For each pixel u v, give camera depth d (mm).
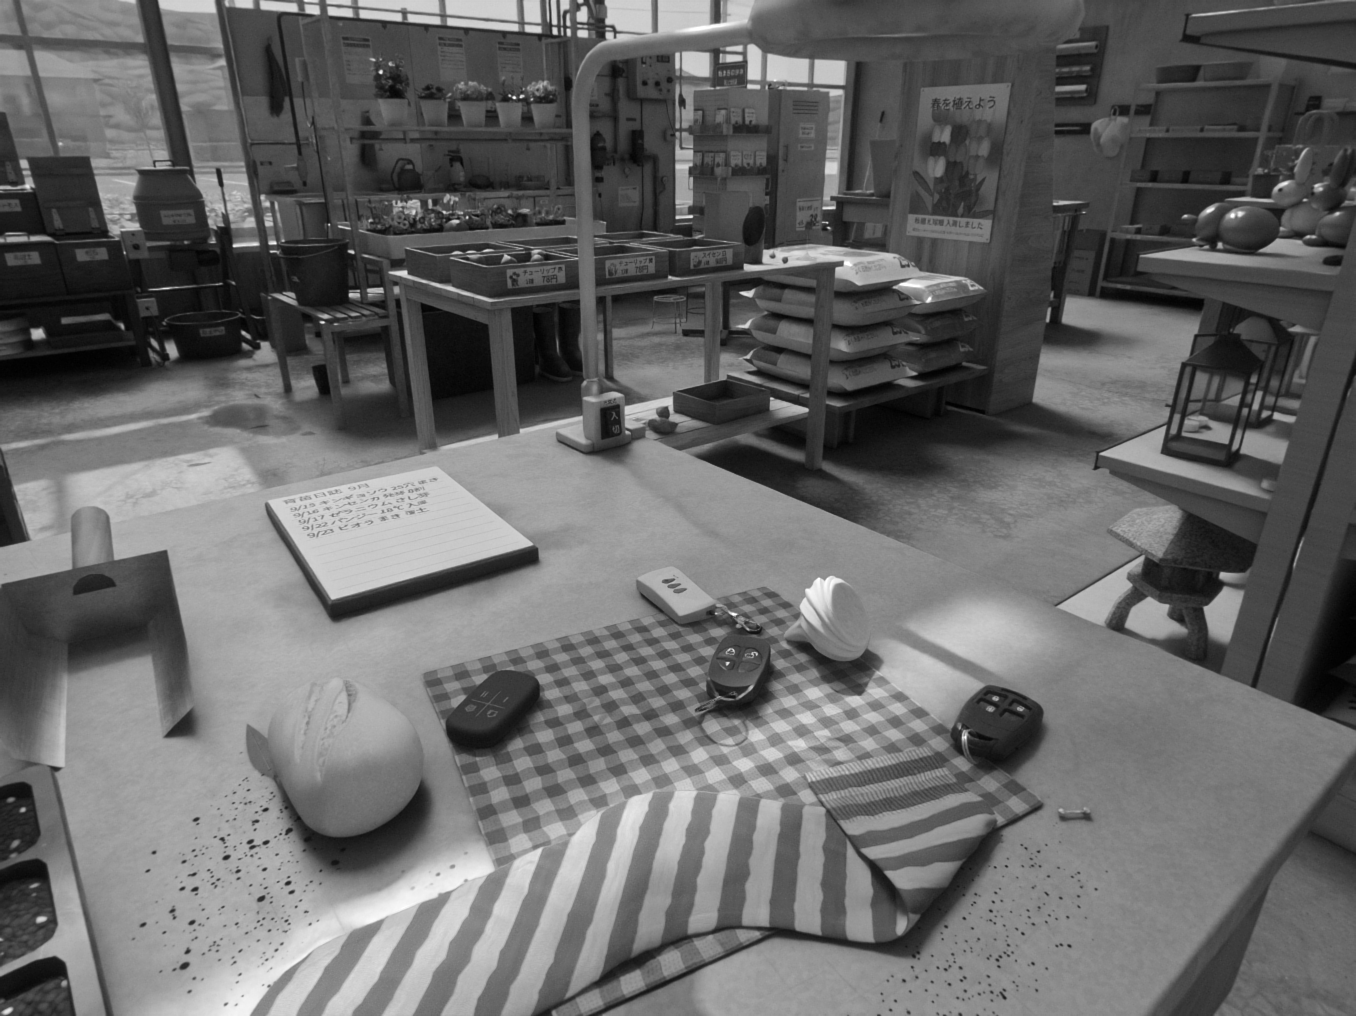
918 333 3374
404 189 5546
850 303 3064
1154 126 6354
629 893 353
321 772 377
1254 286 1356
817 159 7606
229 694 497
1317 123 5604
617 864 371
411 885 368
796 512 743
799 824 397
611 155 6673
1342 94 5470
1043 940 344
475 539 661
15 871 316
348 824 380
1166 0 6097
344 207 5008
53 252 4146
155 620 565
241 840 392
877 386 3306
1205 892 366
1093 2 6470
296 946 341
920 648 542
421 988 320
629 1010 315
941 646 544
